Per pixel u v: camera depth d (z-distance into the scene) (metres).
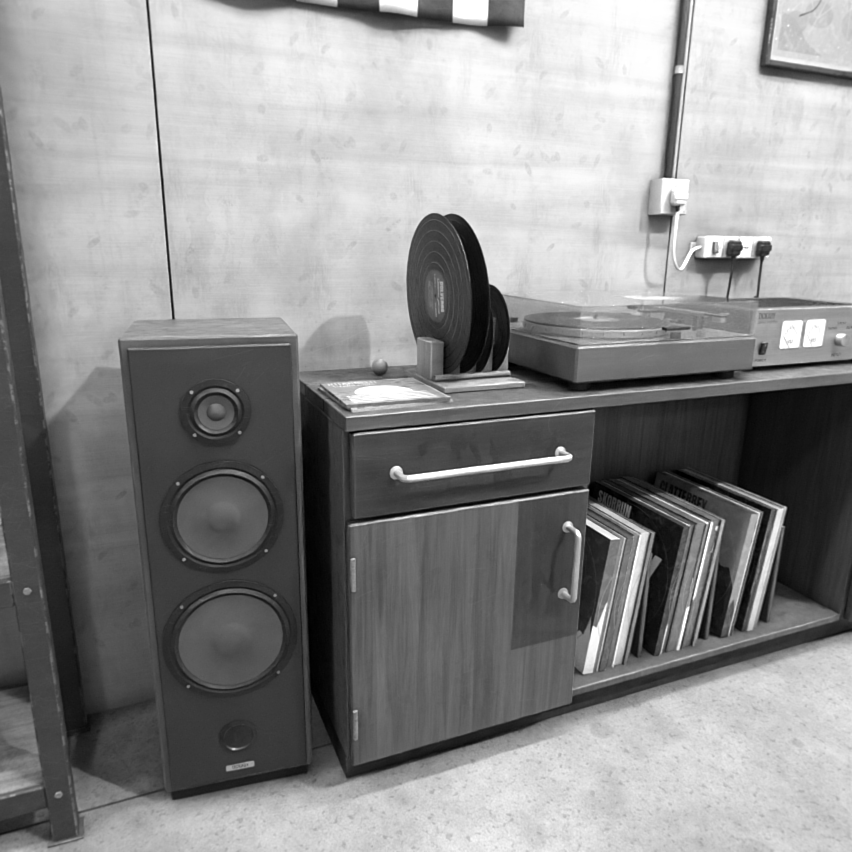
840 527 1.738
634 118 1.660
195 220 1.337
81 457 1.363
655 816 1.253
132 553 1.450
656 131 1.693
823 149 1.918
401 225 1.500
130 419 1.070
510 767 1.365
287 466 1.151
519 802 1.281
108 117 1.239
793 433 1.838
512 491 1.235
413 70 1.428
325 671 1.377
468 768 1.361
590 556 1.488
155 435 1.076
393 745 1.273
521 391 1.275
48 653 1.093
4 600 1.050
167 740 1.216
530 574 1.299
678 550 1.512
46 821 1.228
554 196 1.628
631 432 1.820
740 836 1.214
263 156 1.356
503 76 1.506
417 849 1.179
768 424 1.909
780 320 1.492
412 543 1.180
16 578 1.047
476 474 1.195
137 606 1.482
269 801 1.275
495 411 1.179
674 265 1.753
